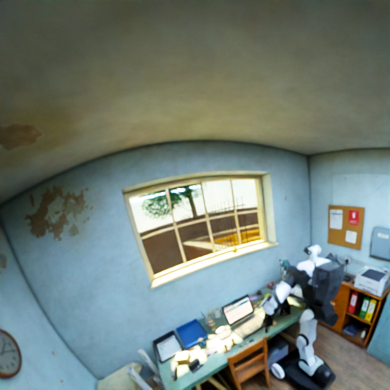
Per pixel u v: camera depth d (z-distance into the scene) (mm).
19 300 442
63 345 905
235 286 2009
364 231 1753
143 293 1355
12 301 372
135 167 808
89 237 840
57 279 755
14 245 360
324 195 1906
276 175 1617
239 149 1220
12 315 362
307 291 1194
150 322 1509
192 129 748
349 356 2075
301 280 990
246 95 448
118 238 1013
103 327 1193
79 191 607
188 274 1543
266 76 294
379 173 1193
